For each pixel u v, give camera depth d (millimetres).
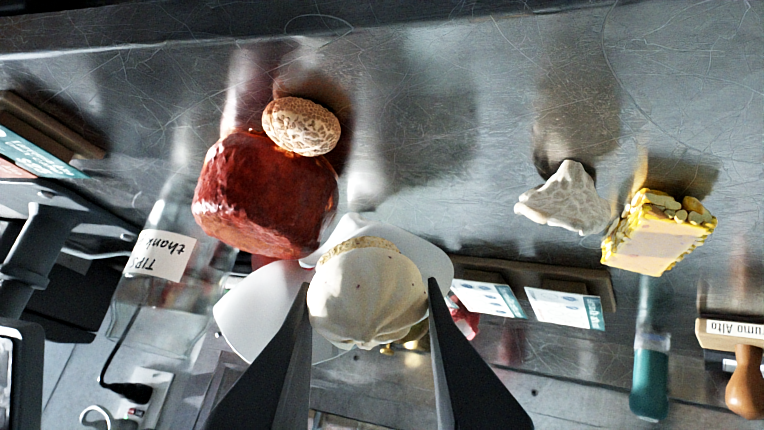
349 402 749
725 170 316
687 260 421
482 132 337
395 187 430
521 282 522
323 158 415
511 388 675
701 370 607
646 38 247
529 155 347
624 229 369
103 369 802
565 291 486
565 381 657
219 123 408
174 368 872
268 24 311
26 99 450
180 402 837
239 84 355
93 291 887
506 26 258
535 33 258
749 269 411
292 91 348
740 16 227
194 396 833
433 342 226
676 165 322
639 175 339
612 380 632
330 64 314
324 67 318
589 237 426
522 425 177
